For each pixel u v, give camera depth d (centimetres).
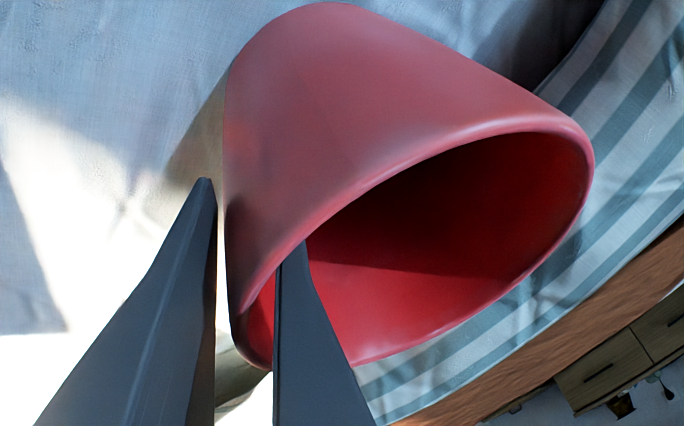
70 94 12.7
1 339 21.0
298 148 7.9
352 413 6.1
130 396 6.1
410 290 15.6
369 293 15.7
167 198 17.9
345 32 10.3
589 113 14.2
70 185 15.4
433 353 17.7
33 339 22.1
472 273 14.7
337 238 16.8
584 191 10.1
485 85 7.7
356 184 6.6
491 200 14.0
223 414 28.7
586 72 14.4
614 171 13.9
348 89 8.2
